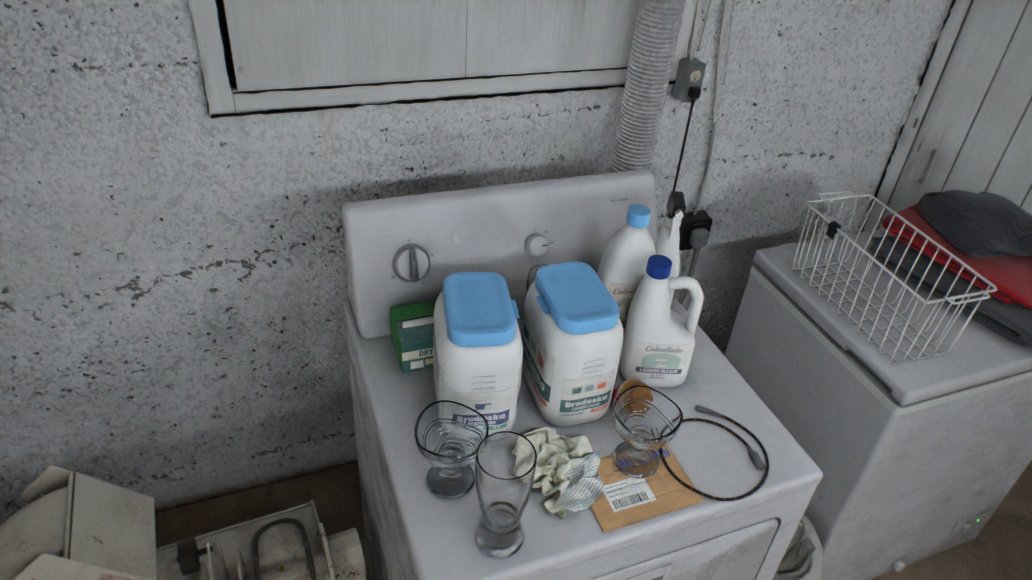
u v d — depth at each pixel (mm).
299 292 1834
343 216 1334
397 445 1174
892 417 1559
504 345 1095
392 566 1334
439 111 1721
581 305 1155
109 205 1535
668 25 1590
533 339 1219
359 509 2133
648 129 1739
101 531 1261
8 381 1660
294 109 1563
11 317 1580
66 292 1604
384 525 1361
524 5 1632
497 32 1642
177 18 1389
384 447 1173
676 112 2010
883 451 1627
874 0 2055
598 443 1217
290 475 2189
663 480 1161
